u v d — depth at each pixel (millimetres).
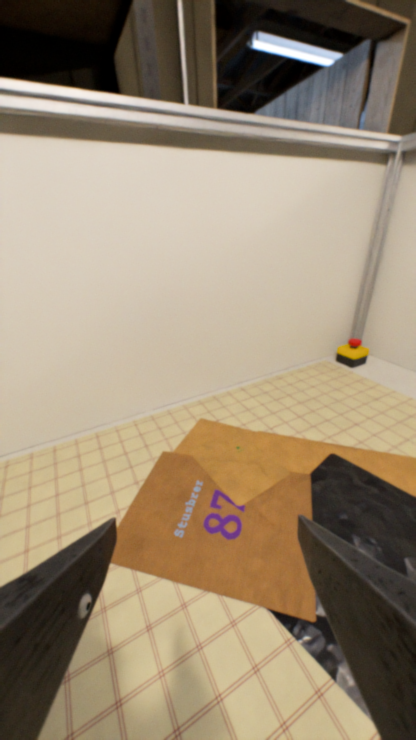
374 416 679
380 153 748
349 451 575
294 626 329
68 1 656
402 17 1175
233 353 794
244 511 462
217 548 412
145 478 537
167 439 635
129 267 574
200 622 337
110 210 519
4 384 555
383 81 1325
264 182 633
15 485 535
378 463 544
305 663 302
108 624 339
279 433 638
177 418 704
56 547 426
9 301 504
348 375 865
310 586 363
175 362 718
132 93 896
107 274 560
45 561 81
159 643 322
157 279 610
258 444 605
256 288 740
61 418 638
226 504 477
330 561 87
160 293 626
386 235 844
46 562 81
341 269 857
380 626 67
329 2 1059
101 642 325
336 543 90
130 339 637
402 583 71
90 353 608
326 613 90
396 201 797
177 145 526
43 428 628
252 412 714
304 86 1724
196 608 350
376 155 745
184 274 634
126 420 707
